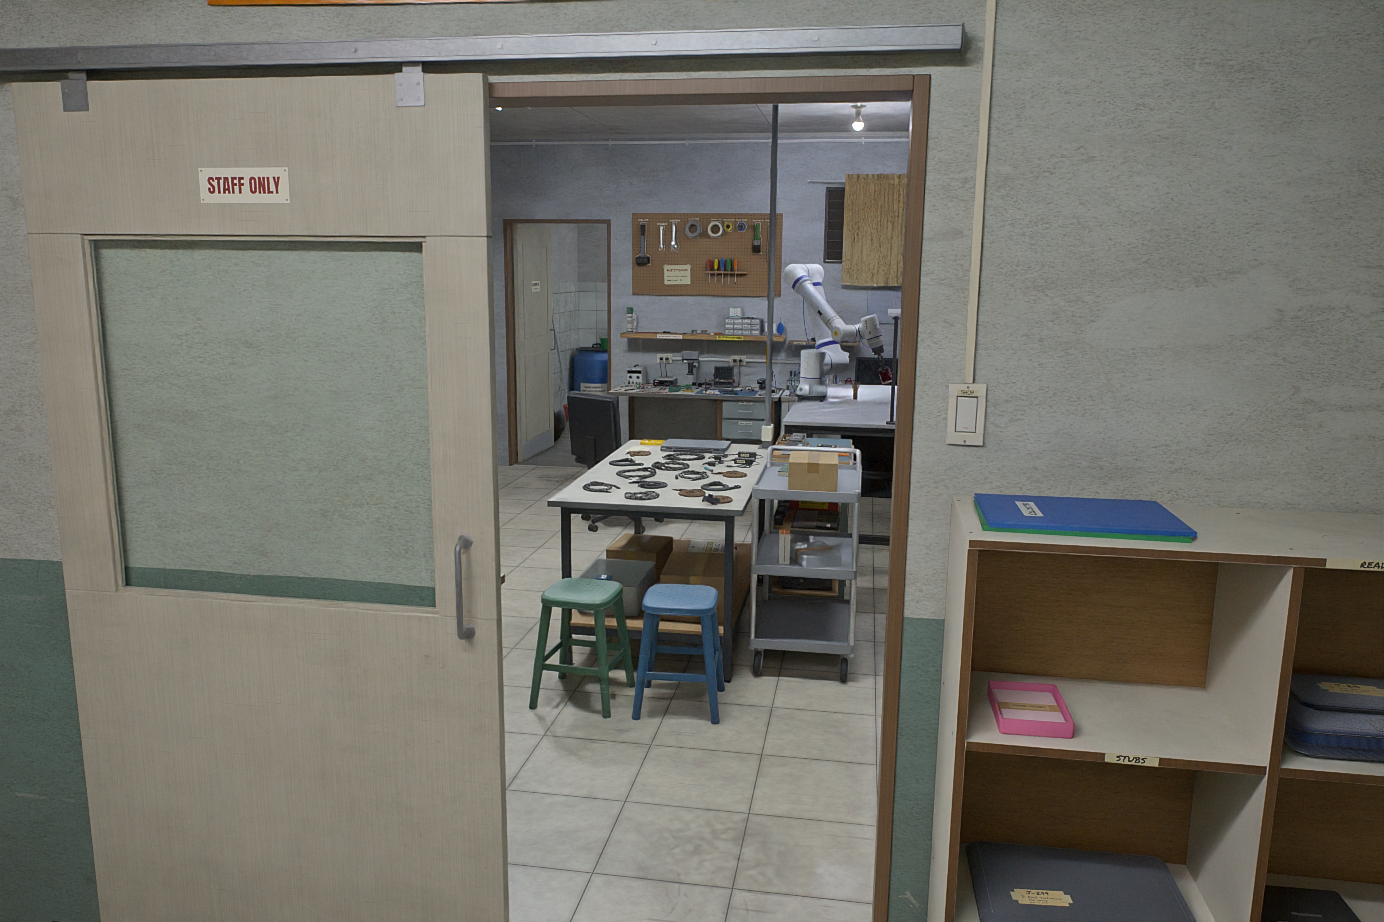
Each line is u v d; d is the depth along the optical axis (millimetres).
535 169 8191
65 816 2519
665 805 3258
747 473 4732
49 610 2418
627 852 2996
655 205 8084
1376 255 1813
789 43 1860
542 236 9029
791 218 7927
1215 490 1930
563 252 10492
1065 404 1947
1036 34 1840
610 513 4175
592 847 3019
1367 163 1789
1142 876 1958
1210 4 1786
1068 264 1901
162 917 2466
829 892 2815
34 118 2144
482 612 2177
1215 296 1869
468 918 2321
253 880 2402
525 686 4162
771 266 5224
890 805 2147
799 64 1917
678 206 8055
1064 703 1836
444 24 2014
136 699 2365
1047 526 1711
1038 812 2089
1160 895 1899
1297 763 1685
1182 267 1870
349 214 2067
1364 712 1750
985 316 1943
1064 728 1759
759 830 3120
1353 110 1778
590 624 4279
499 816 2260
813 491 4085
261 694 2306
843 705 4015
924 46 1821
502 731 2241
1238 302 1864
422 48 1974
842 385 7344
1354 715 1748
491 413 2095
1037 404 1956
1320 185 1808
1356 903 1937
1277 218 1829
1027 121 1869
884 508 7295
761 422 7649
